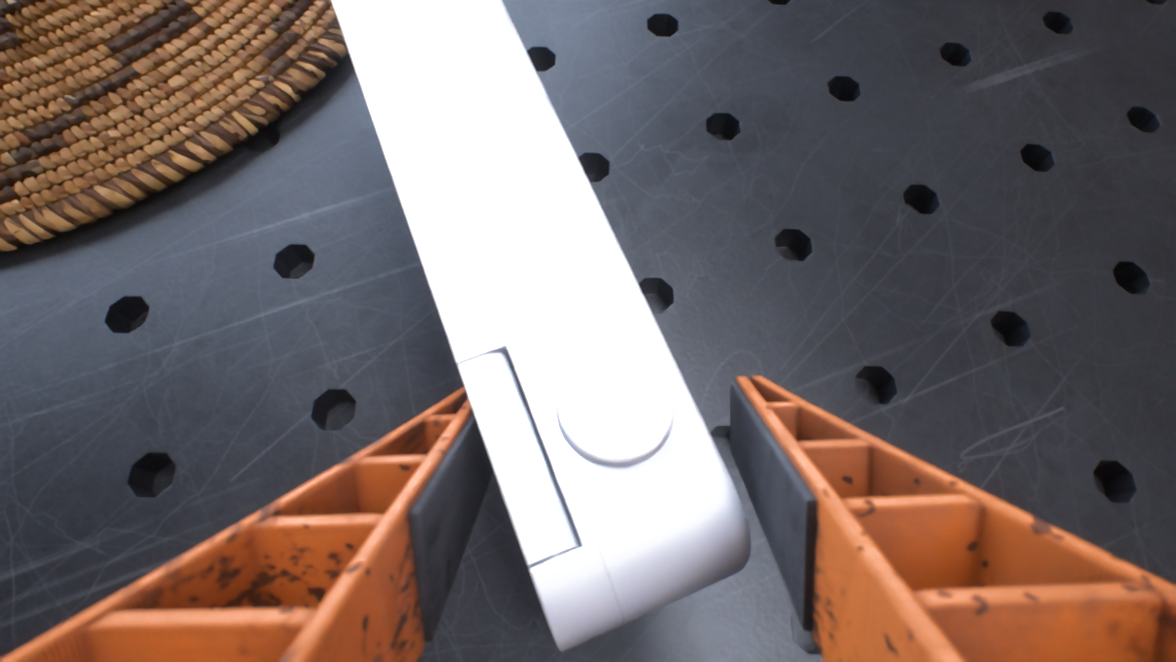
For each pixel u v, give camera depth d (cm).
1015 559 5.7
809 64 24.4
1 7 19.6
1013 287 21.0
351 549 6.3
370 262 20.5
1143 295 21.1
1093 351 20.3
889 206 22.0
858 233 21.6
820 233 21.5
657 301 21.7
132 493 17.5
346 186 21.5
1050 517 18.2
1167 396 19.8
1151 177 23.0
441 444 8.1
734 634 16.8
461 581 17.0
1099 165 23.1
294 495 6.8
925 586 6.2
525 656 16.4
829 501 6.1
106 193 20.1
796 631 17.9
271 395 18.7
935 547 6.1
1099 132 23.7
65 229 19.9
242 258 20.3
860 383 20.8
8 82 19.6
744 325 20.1
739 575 17.3
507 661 16.3
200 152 20.9
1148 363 20.2
